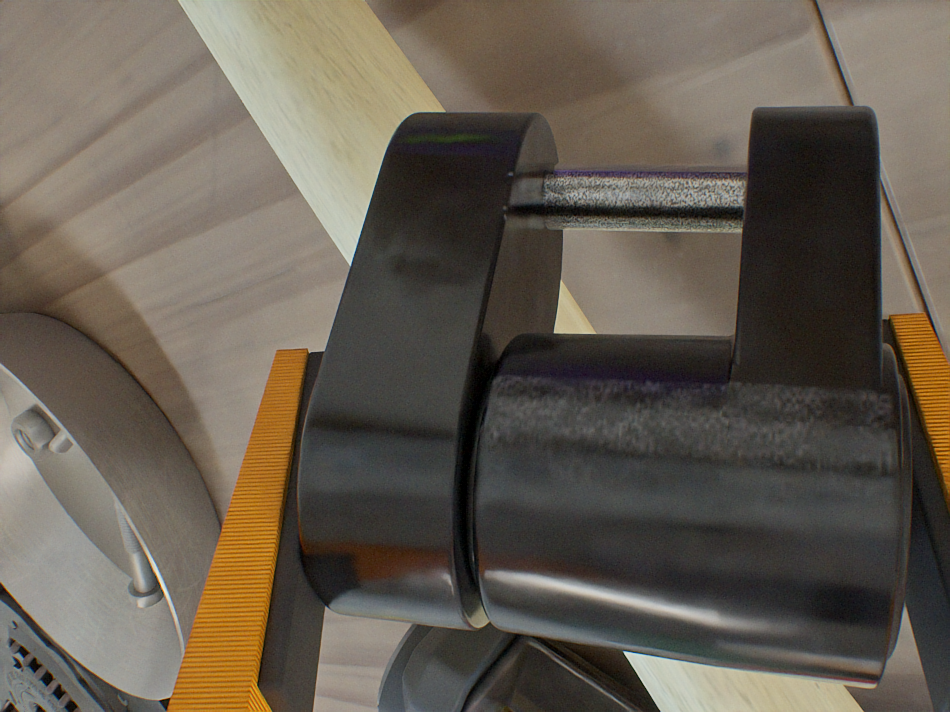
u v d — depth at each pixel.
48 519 0.416
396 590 0.082
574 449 0.076
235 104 0.236
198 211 0.266
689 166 0.099
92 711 0.473
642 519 0.073
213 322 0.288
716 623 0.074
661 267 0.187
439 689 0.237
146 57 0.247
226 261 0.269
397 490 0.079
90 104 0.271
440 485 0.078
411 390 0.081
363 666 0.337
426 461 0.078
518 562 0.077
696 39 0.162
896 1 0.141
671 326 0.192
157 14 0.237
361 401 0.081
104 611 0.407
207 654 0.078
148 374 0.326
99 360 0.326
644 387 0.077
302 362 0.096
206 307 0.286
